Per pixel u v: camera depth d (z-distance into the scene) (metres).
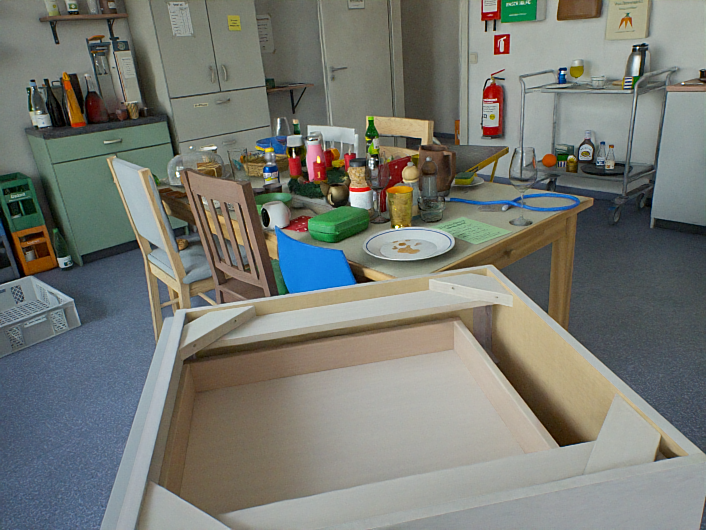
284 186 2.379
